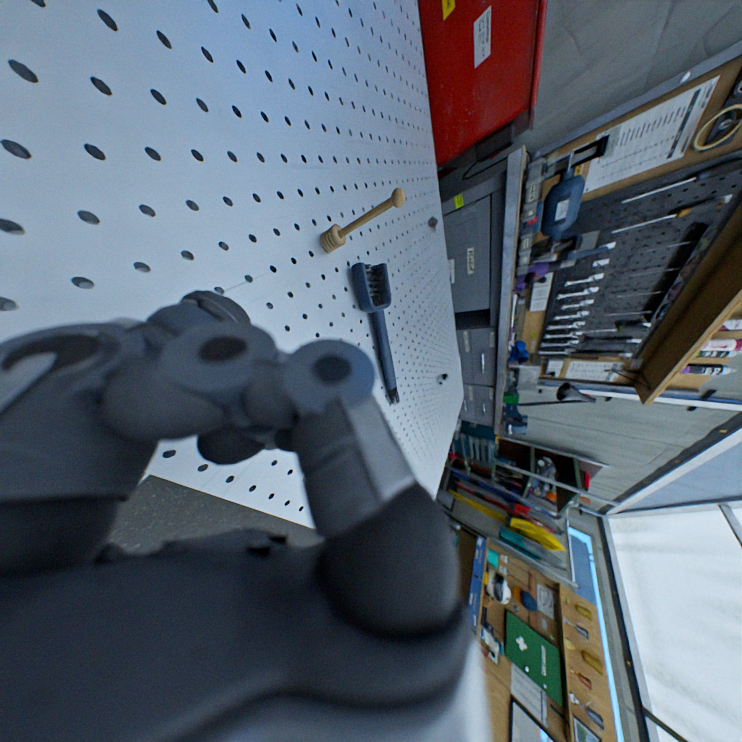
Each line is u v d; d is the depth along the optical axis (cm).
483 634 193.8
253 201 14.8
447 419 71.9
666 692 159.8
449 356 66.7
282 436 6.0
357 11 21.4
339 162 21.2
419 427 48.5
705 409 119.9
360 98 22.9
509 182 52.1
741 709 125.4
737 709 126.7
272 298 16.6
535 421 203.3
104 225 9.6
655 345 106.6
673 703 154.5
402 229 33.5
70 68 8.5
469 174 102.5
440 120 59.0
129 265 10.3
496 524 291.0
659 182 72.7
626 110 66.2
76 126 8.8
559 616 204.3
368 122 24.4
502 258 64.6
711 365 93.0
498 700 185.6
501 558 251.9
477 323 94.1
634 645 185.0
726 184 66.8
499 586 227.4
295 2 16.0
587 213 86.2
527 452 237.6
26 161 7.9
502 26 44.6
